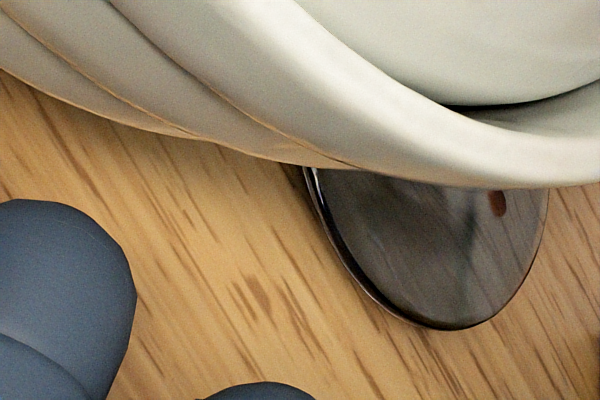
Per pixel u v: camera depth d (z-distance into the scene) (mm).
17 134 172
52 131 175
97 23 108
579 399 250
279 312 200
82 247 102
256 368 195
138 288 182
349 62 103
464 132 112
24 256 100
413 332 220
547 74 125
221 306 192
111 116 133
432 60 116
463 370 227
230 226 195
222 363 191
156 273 184
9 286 99
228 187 195
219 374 190
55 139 176
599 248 260
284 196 203
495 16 114
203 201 192
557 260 250
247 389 108
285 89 104
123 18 106
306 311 203
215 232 193
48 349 99
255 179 199
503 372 235
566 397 247
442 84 119
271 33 98
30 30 115
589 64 128
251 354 195
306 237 205
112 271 103
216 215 193
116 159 182
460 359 227
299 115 107
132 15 103
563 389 247
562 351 248
